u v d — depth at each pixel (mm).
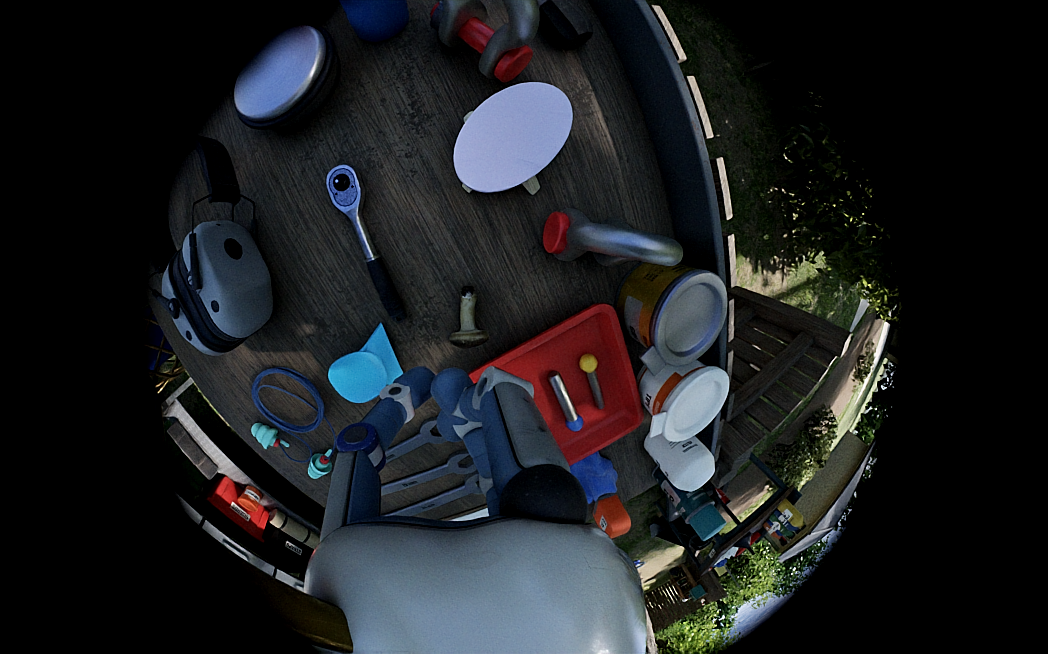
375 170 187
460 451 323
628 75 188
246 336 159
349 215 184
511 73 157
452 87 172
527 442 59
